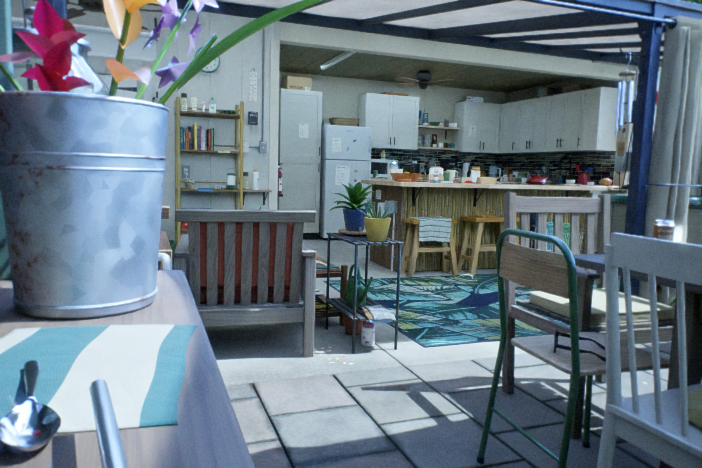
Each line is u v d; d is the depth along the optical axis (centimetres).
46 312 49.7
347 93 854.7
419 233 531.1
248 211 276.1
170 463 26.5
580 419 213.1
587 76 690.0
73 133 47.2
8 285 63.4
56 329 46.7
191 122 526.4
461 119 902.5
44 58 60.1
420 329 354.5
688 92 335.0
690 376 151.8
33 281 49.4
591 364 163.4
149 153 52.2
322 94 841.0
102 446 22.3
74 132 47.2
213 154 536.9
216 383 36.4
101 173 48.7
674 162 337.4
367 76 834.4
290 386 256.3
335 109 850.9
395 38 588.7
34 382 33.1
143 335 45.9
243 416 223.7
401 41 591.5
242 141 512.9
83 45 80.9
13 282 51.3
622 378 279.8
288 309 292.7
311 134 781.5
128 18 44.8
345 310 319.5
